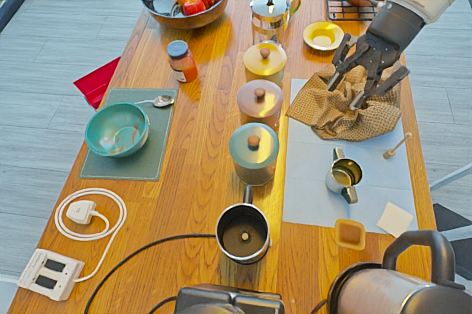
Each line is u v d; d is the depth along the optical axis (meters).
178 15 0.890
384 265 0.475
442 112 1.716
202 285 0.450
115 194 0.620
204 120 0.704
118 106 0.669
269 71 0.599
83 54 2.133
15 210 1.575
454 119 1.689
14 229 1.524
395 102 0.644
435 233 0.356
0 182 1.663
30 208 1.576
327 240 0.554
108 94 0.756
